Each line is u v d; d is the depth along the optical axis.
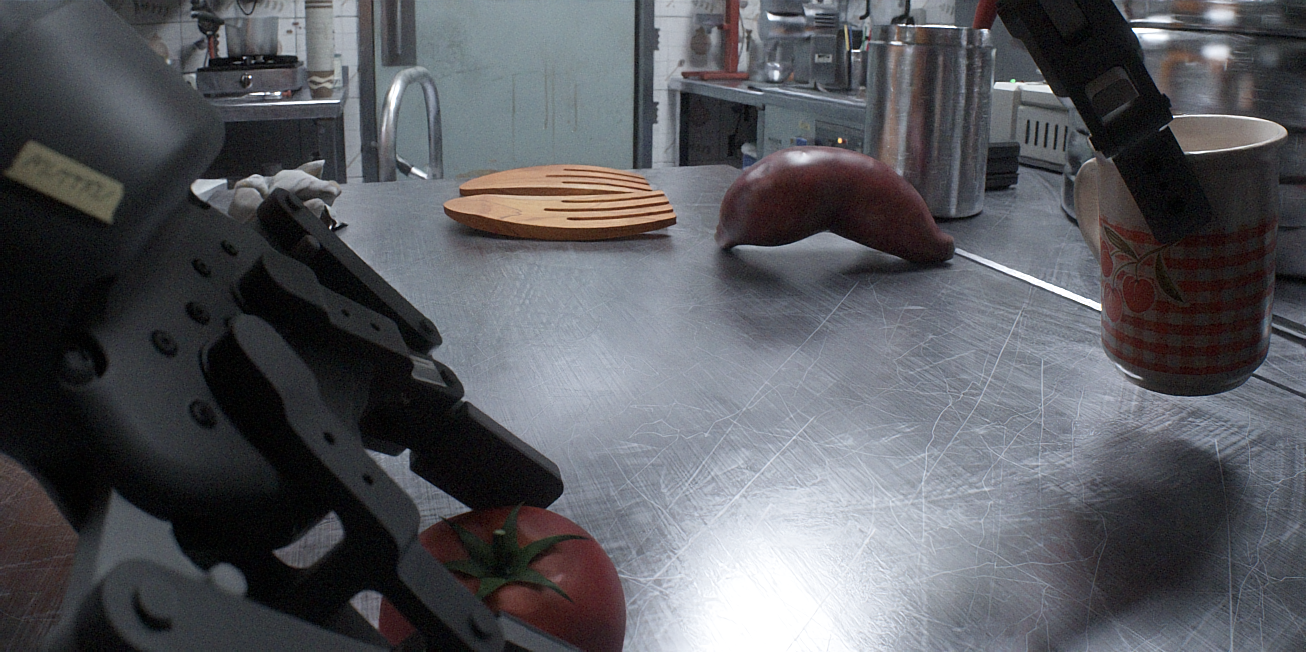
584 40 2.679
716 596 0.198
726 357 0.364
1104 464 0.249
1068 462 0.253
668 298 0.447
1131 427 0.273
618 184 0.715
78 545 0.078
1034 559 0.202
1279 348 0.330
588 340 0.385
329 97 1.825
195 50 2.226
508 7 2.575
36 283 0.080
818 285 0.469
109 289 0.093
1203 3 0.466
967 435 0.280
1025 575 0.195
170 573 0.071
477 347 0.373
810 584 0.201
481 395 0.322
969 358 0.353
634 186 0.719
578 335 0.391
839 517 0.233
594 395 0.325
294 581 0.111
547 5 2.616
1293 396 0.278
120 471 0.082
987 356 0.354
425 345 0.187
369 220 0.619
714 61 2.790
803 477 0.259
